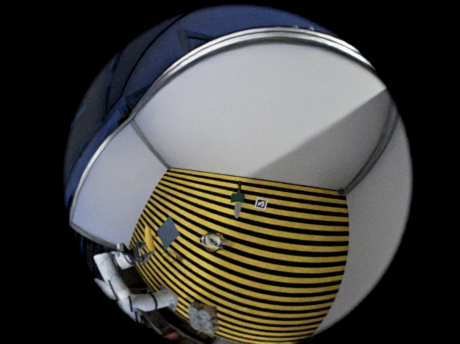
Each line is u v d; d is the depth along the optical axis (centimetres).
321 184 55.9
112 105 63.4
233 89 30.4
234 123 44.3
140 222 74.1
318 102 22.8
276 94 27.5
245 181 77.2
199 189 82.6
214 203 71.7
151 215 76.9
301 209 54.8
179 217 70.2
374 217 16.5
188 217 68.8
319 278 26.1
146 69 41.7
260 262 42.9
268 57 16.4
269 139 45.7
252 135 47.1
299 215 53.0
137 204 77.5
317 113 26.4
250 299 29.4
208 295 33.0
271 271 38.3
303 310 14.9
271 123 38.5
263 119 38.2
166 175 107.9
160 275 40.7
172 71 21.4
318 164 45.2
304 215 52.0
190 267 45.8
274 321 14.8
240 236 54.5
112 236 40.1
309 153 42.7
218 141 57.3
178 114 46.4
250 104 34.3
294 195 61.4
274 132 41.6
